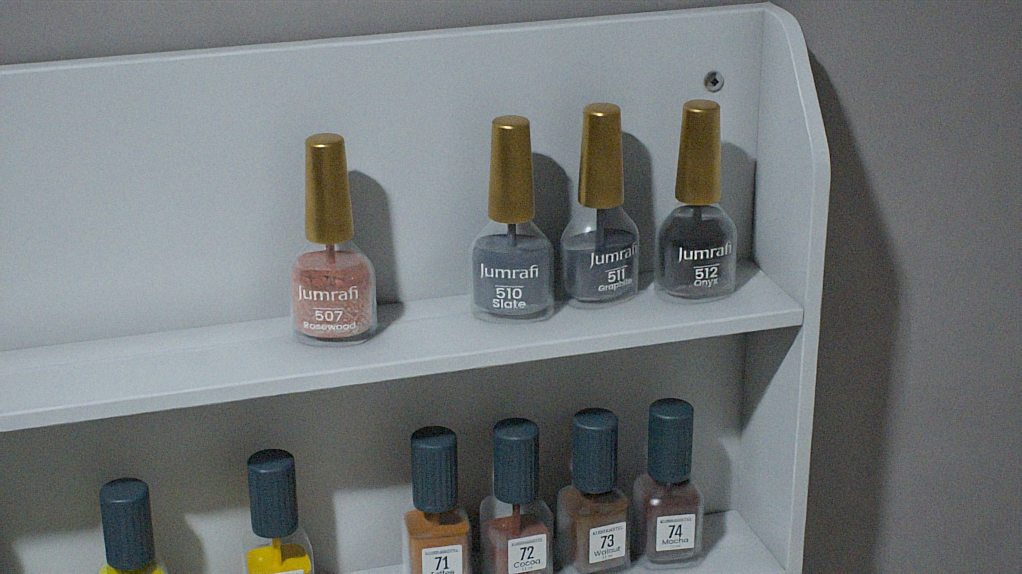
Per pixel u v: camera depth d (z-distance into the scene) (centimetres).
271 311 74.7
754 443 82.6
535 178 75.8
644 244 78.6
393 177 73.9
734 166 78.4
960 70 81.2
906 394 87.5
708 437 83.6
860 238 83.2
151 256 72.2
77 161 69.8
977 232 85.0
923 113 81.5
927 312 85.9
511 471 77.0
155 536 77.2
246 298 74.1
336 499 79.1
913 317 85.8
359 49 71.3
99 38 69.4
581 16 74.8
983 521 92.2
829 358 85.3
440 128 73.7
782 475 79.8
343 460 78.5
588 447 77.6
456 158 74.4
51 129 69.0
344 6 71.7
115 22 69.3
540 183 76.0
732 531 83.8
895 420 87.9
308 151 69.3
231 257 73.2
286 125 71.7
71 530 76.0
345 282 70.8
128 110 69.6
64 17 68.7
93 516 76.0
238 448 76.7
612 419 77.8
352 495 79.3
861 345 85.6
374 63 71.7
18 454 73.9
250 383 69.3
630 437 82.4
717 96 76.8
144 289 72.7
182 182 71.4
